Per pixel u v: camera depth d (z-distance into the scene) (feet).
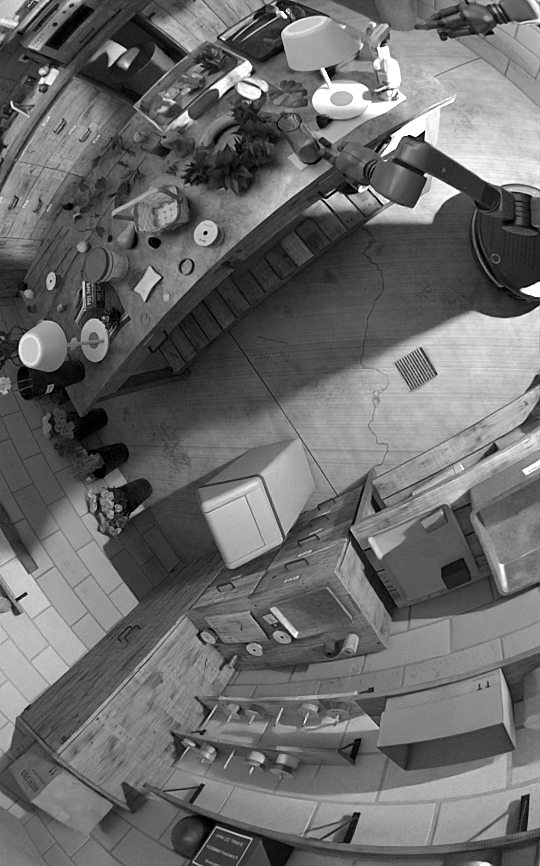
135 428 8.460
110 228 3.626
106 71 4.204
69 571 6.623
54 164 5.117
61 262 4.146
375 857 1.037
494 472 3.430
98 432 9.156
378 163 1.458
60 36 2.059
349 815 1.746
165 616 5.687
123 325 3.982
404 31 2.646
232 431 7.289
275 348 6.340
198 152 2.600
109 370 4.310
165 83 2.490
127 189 3.316
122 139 3.114
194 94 2.548
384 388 5.745
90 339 4.223
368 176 1.584
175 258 3.416
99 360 4.263
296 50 1.298
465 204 4.055
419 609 4.294
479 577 3.846
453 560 3.939
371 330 5.522
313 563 4.445
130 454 8.835
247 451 7.291
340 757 2.331
